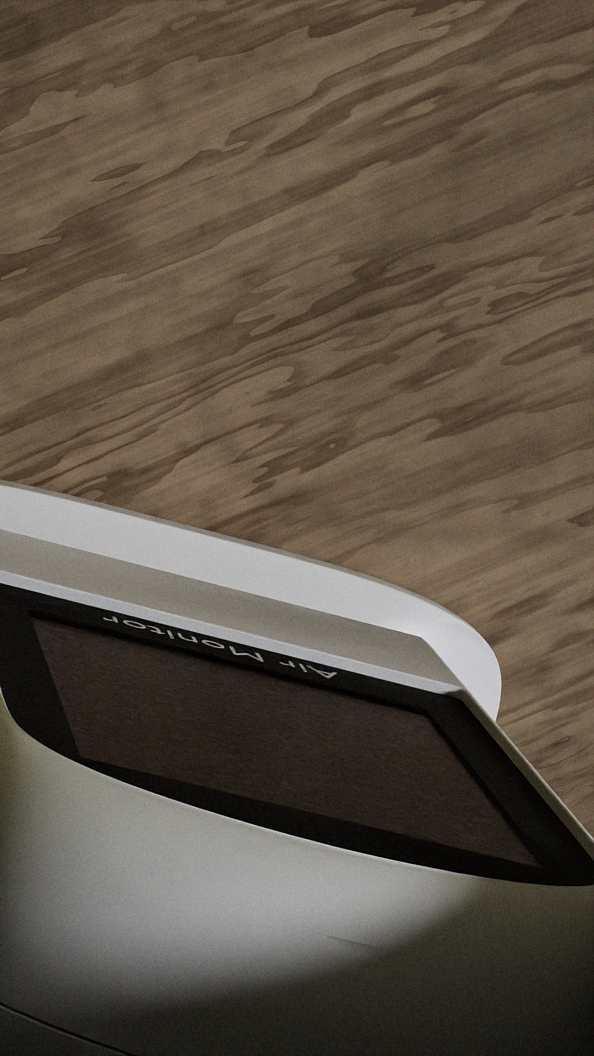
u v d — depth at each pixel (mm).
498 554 363
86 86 344
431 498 361
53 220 347
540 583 365
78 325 350
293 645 328
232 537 357
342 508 359
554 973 254
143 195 348
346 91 349
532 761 370
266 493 357
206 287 351
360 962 246
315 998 244
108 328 350
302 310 353
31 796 251
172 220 349
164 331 351
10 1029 247
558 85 353
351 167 351
